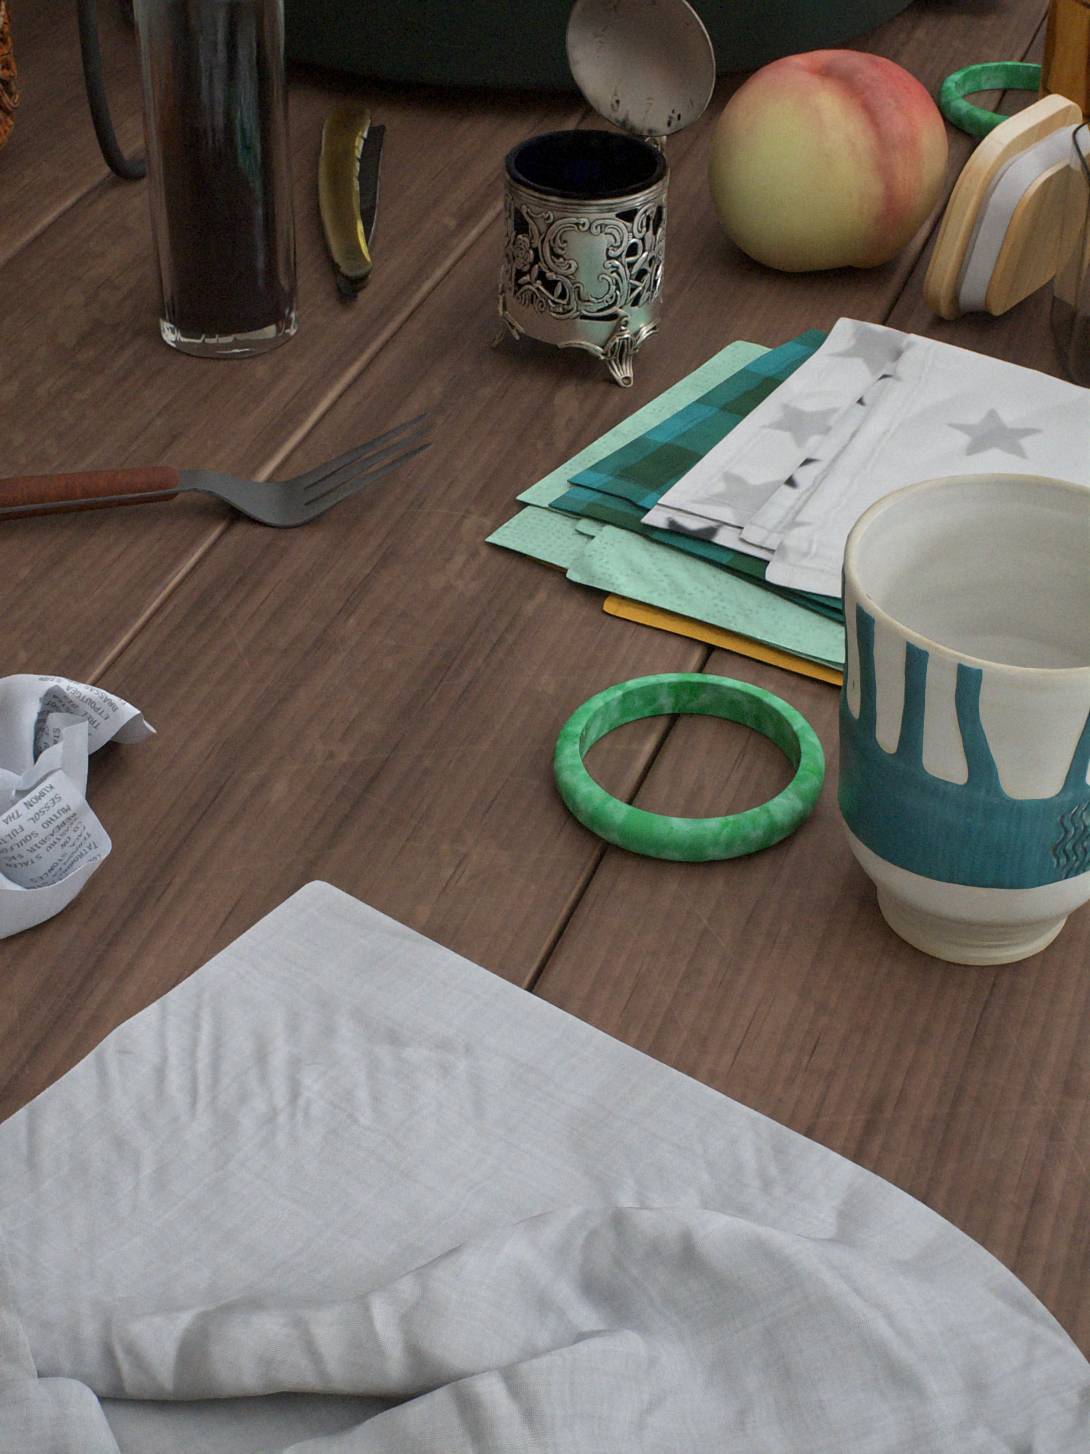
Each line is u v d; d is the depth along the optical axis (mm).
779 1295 487
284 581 710
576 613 699
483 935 592
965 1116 546
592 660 681
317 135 958
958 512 576
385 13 944
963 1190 528
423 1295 471
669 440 759
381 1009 570
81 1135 537
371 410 788
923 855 555
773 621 684
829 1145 539
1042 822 541
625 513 725
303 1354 464
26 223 896
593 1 787
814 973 582
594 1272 491
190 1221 517
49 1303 486
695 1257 489
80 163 938
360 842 619
